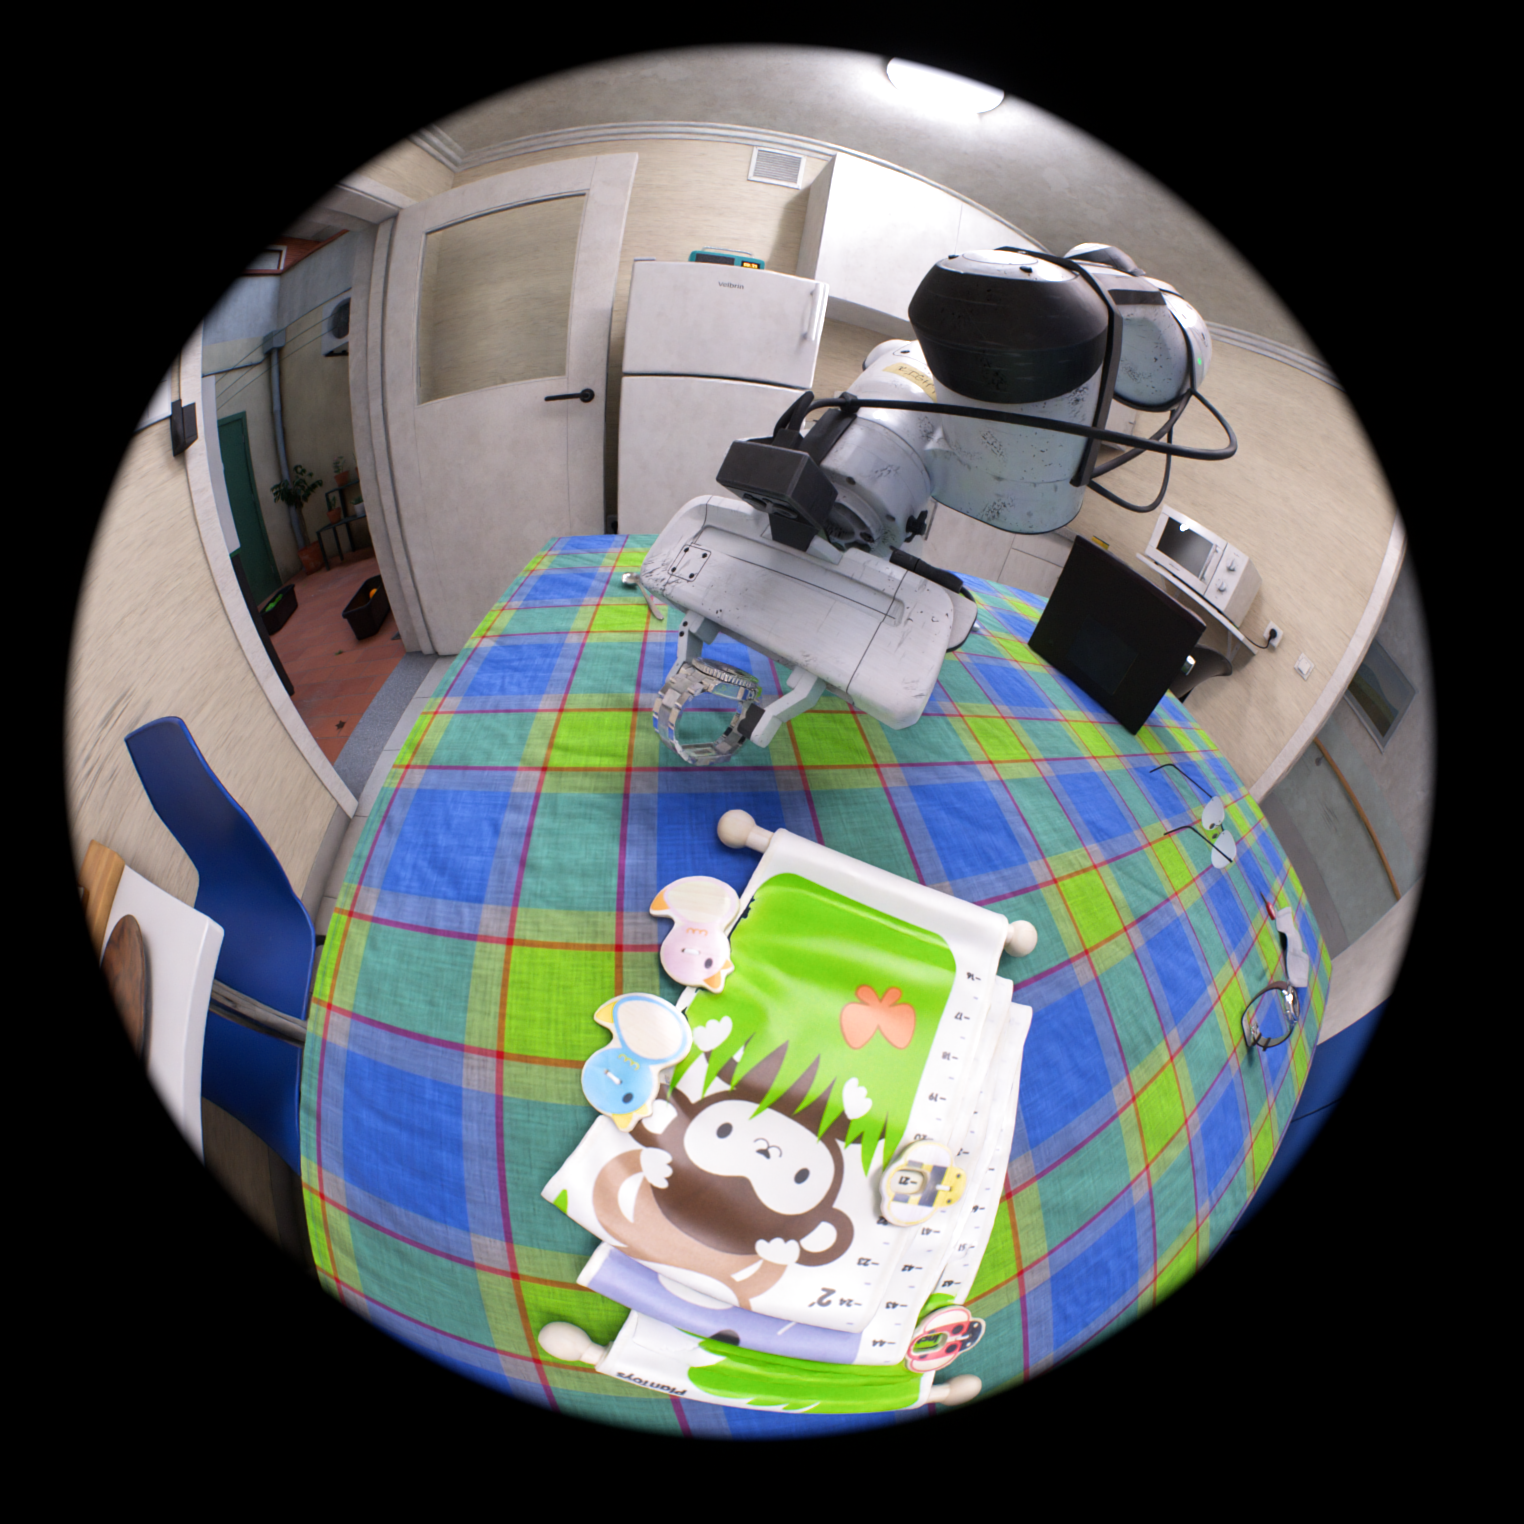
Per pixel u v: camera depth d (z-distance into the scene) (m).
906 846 0.282
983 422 0.138
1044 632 0.555
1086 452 0.127
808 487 0.153
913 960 0.204
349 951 0.154
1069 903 0.252
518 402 0.903
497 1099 0.129
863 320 1.013
